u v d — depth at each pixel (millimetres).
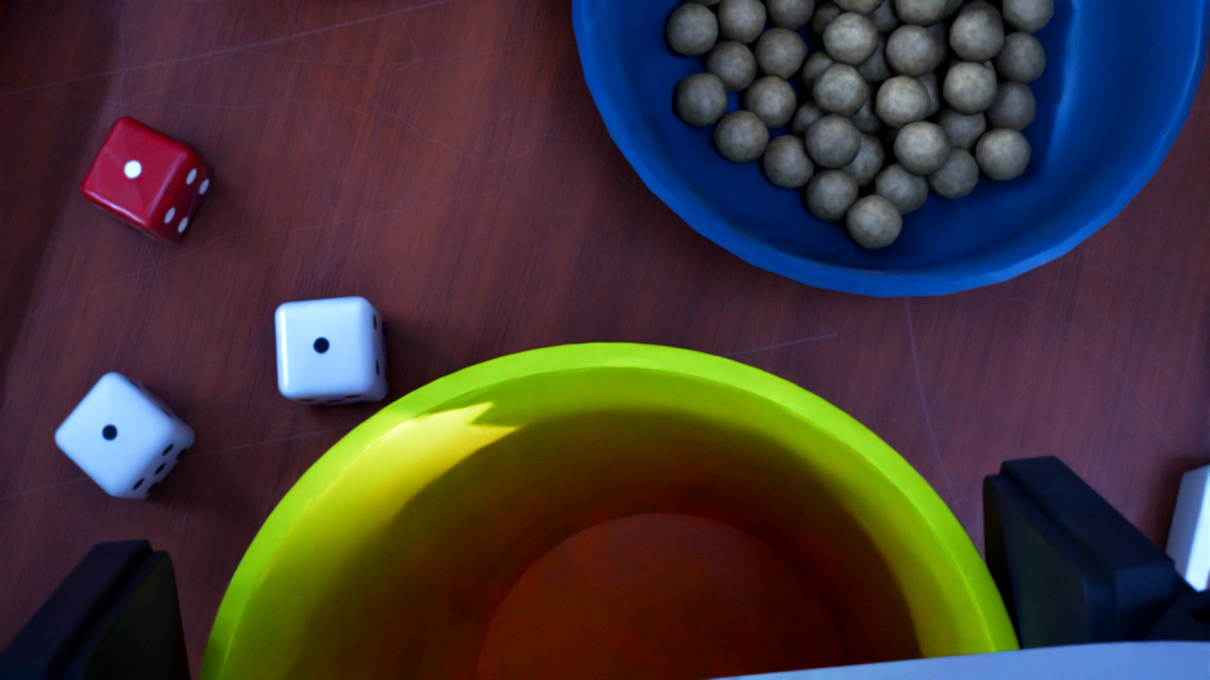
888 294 261
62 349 310
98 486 306
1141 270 299
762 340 302
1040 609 159
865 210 283
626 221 306
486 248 307
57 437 292
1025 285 300
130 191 297
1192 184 300
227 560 302
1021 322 299
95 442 291
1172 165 301
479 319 306
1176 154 301
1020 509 165
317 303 292
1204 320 297
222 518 304
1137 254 299
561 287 305
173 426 293
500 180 309
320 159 312
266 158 313
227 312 309
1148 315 297
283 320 292
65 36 319
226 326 309
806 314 302
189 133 315
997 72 299
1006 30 300
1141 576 142
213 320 309
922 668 113
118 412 291
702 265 304
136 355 309
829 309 302
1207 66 303
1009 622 168
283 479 304
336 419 305
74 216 314
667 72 296
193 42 317
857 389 299
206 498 304
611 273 305
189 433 301
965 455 296
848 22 286
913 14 288
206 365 308
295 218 311
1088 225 259
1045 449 295
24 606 304
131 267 312
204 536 303
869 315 301
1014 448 296
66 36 319
